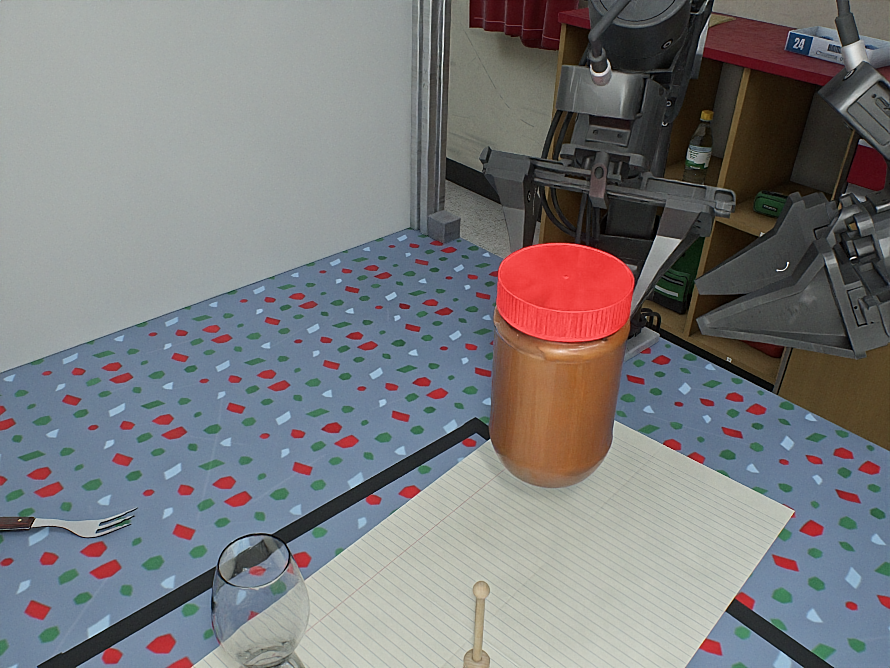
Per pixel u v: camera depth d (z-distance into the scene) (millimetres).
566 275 498
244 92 1000
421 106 1191
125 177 940
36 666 620
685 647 654
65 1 819
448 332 1042
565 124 707
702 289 522
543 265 508
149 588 685
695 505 791
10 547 718
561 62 2360
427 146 1201
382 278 1158
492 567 717
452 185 3519
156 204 981
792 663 645
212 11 929
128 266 990
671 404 929
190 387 925
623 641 657
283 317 1059
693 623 674
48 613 661
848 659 650
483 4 2923
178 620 660
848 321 404
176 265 1036
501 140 3239
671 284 2438
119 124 909
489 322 1066
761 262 510
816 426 904
